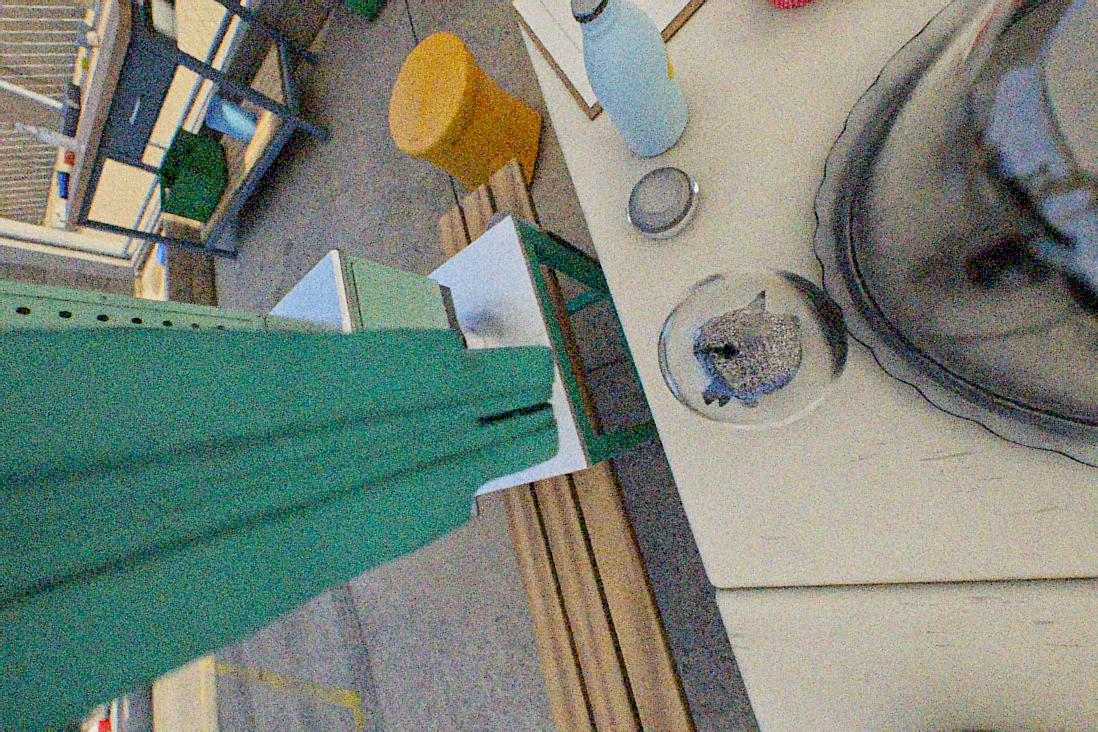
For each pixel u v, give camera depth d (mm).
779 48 304
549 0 428
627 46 253
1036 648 219
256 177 2359
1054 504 217
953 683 236
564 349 582
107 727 3335
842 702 265
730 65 324
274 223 2619
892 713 251
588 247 1232
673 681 606
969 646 233
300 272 2369
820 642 274
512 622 1340
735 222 317
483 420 60
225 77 1813
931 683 242
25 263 3417
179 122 2716
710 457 320
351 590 1909
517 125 1242
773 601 291
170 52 1651
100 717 5118
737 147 318
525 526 780
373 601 1802
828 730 269
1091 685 207
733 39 323
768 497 295
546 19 430
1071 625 212
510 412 66
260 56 2397
